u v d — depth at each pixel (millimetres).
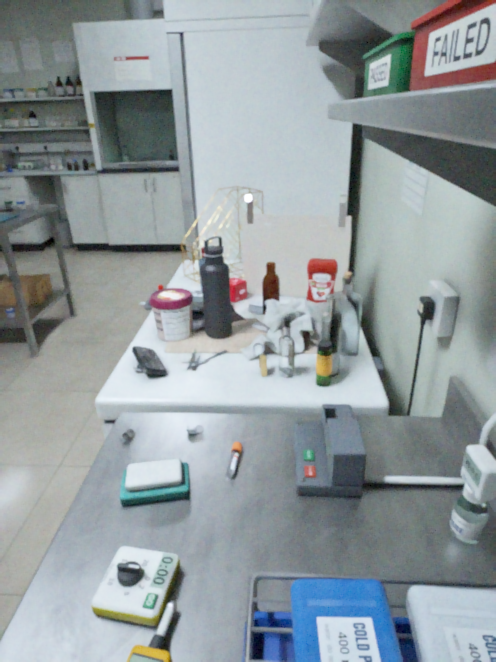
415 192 1092
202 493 707
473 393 767
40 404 2486
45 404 2485
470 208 780
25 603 555
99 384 2654
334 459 662
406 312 1172
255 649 496
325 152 1716
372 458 767
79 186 4907
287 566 590
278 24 1549
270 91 1638
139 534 641
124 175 4761
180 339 1203
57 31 4842
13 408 2459
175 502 692
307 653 395
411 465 750
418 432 825
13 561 1611
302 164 1739
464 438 759
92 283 4252
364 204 1754
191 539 631
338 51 1450
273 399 954
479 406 744
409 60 400
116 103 5043
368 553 604
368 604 432
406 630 494
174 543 626
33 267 4752
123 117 5101
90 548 623
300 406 946
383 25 833
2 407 2470
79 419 2354
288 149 1719
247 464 762
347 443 675
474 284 764
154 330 1270
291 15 1536
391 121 271
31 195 5049
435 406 953
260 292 1493
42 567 599
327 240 1367
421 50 335
